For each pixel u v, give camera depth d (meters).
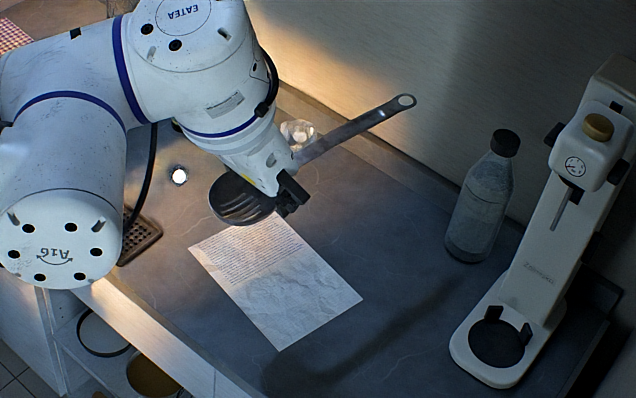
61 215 0.539
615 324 1.308
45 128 0.583
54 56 0.647
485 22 1.164
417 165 1.395
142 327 1.308
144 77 0.648
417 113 1.349
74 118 0.595
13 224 0.539
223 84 0.662
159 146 1.419
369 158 1.449
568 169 0.894
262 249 1.285
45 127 0.584
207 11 0.634
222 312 1.190
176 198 1.337
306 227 1.330
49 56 0.649
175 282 1.217
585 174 0.883
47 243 0.557
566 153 0.885
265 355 1.148
